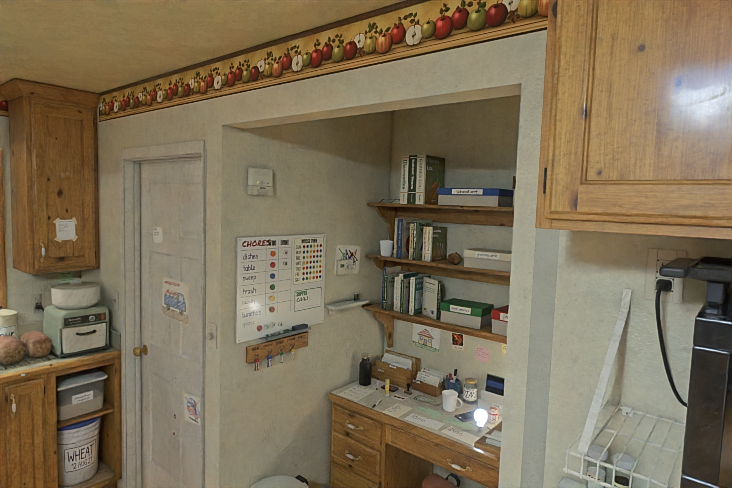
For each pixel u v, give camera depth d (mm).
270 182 2268
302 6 1493
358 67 1570
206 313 2224
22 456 2482
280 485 2295
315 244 2564
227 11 1552
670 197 746
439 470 2904
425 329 2927
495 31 1262
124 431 2833
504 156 2557
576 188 835
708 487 687
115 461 2871
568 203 845
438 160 2685
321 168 2572
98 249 2986
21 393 2450
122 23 1692
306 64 1727
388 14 1483
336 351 2779
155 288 2723
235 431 2264
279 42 1805
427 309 2714
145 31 1766
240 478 2308
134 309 2819
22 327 2951
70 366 2616
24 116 2639
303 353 2573
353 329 2884
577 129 830
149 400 2816
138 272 2809
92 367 2726
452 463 2220
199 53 2015
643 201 770
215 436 2217
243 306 2230
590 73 817
